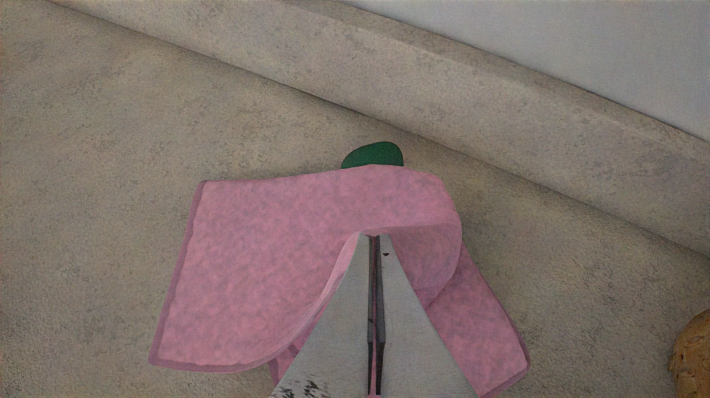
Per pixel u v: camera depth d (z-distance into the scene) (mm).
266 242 217
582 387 195
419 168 260
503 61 215
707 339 185
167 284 210
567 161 232
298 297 204
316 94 283
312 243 216
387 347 80
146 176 244
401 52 223
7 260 209
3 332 189
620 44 185
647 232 246
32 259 211
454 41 221
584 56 198
